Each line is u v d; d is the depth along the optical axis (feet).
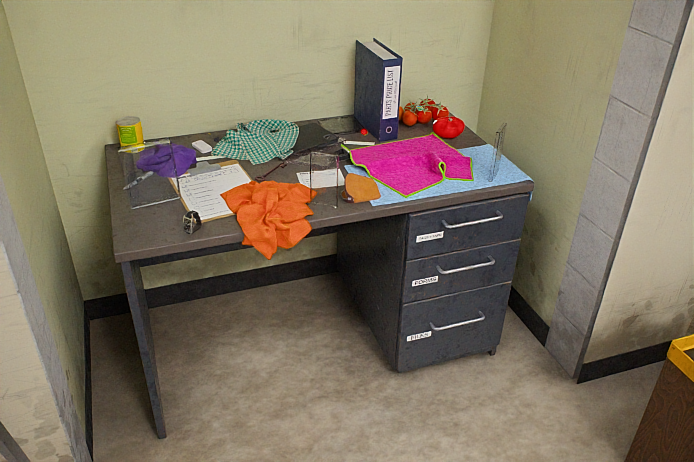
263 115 7.681
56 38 6.495
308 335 8.233
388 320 7.377
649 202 6.318
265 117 7.703
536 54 7.270
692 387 5.642
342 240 8.623
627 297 7.039
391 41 7.717
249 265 8.790
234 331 8.271
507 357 7.966
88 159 7.265
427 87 8.221
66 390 5.865
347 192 6.136
